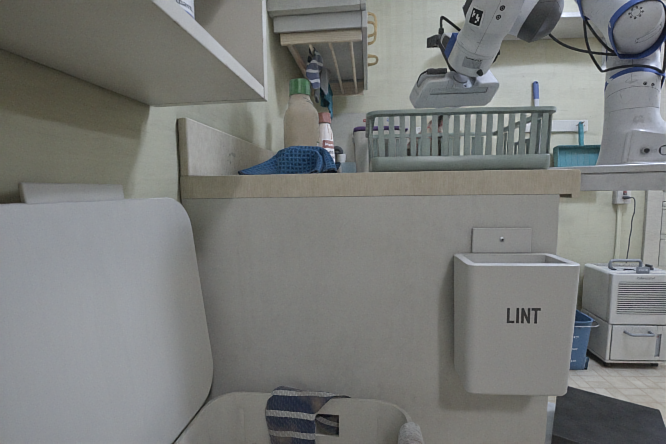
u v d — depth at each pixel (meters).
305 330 0.566
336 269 0.551
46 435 0.272
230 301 0.575
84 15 0.229
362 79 1.733
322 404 0.514
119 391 0.355
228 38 0.453
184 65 0.329
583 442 0.809
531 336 0.445
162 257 0.454
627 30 0.711
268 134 1.078
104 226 0.361
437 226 0.529
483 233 0.517
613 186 0.685
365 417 0.519
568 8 1.691
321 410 0.527
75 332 0.312
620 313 1.543
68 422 0.293
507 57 1.744
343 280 0.552
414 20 1.774
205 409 0.504
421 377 0.554
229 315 0.578
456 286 0.507
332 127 1.855
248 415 0.543
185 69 0.340
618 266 1.660
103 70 0.335
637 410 0.917
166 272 0.459
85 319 0.324
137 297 0.399
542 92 1.742
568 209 1.783
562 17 1.490
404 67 1.801
